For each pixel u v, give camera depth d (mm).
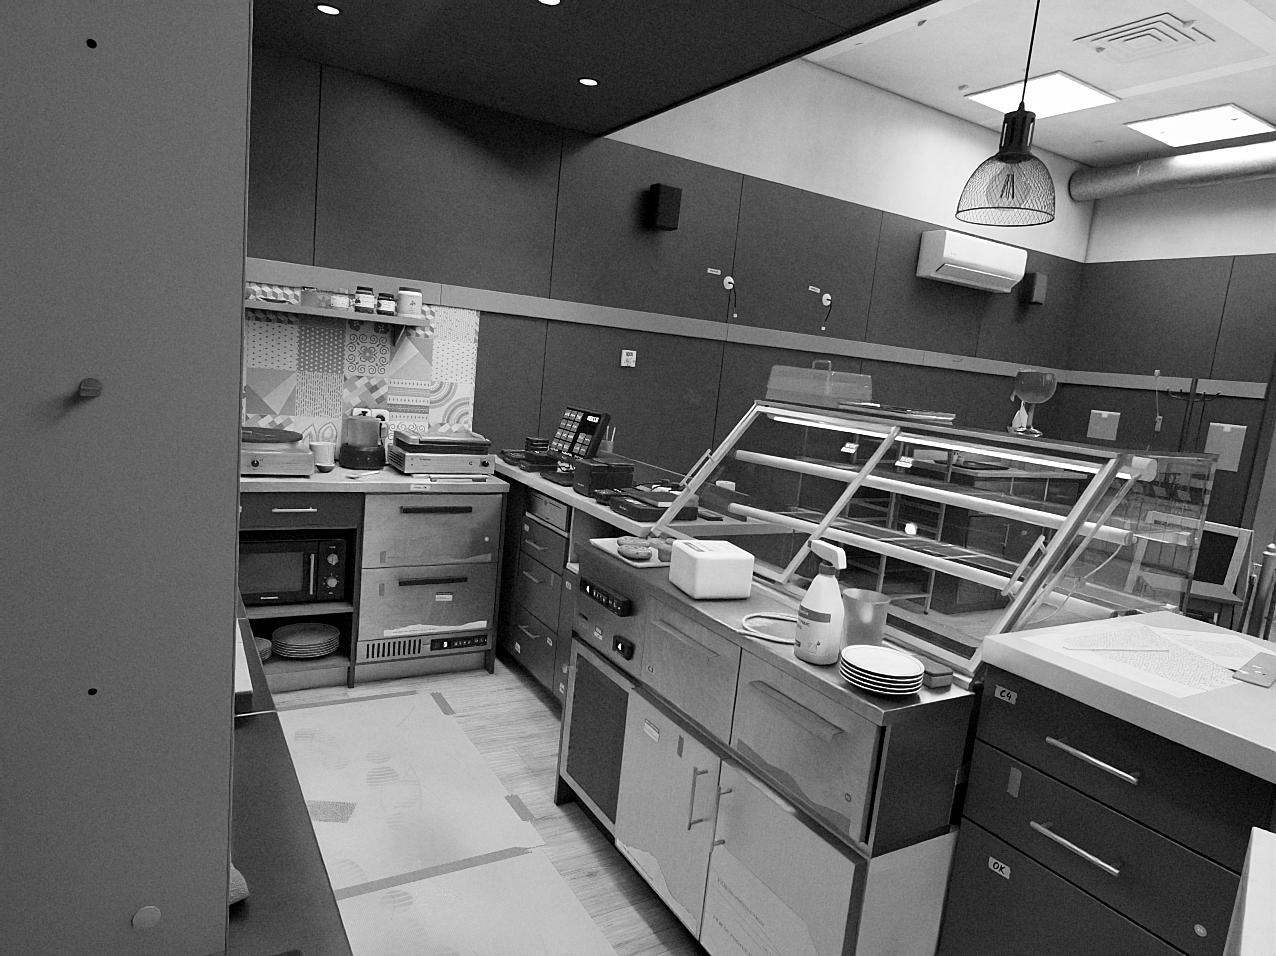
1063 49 4187
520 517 3668
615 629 2375
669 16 2612
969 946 1648
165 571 514
